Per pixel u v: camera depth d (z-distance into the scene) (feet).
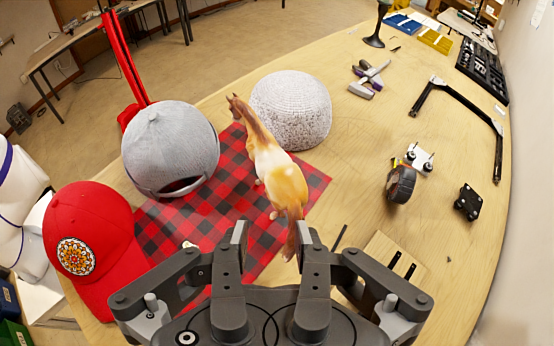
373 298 0.288
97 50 8.487
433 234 1.146
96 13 5.484
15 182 1.075
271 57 7.406
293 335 0.204
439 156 1.477
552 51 0.895
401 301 0.237
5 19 3.230
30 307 1.159
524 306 0.507
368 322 0.215
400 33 2.798
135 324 0.219
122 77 7.161
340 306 0.249
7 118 4.974
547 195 0.756
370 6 12.075
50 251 0.728
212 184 1.355
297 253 0.472
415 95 1.886
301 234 0.453
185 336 0.196
